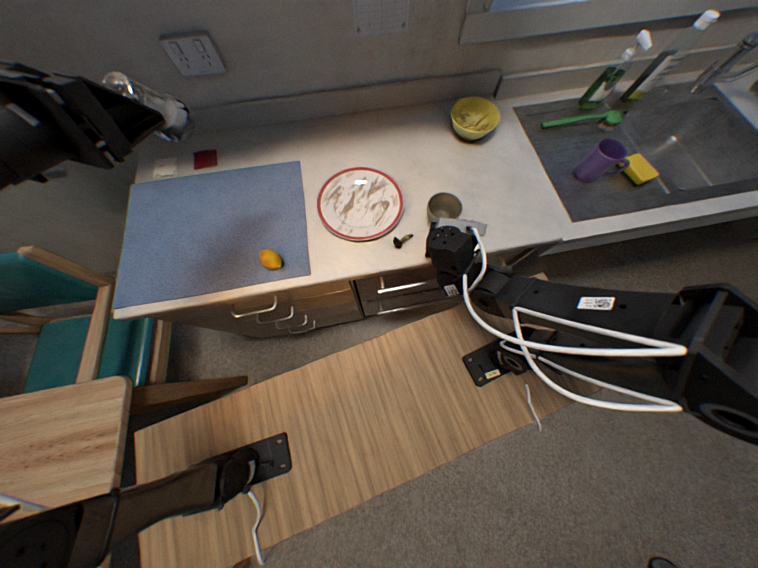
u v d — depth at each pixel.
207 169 0.748
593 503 1.207
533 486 1.228
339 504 0.486
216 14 0.566
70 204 0.981
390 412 0.539
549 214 0.699
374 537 1.162
